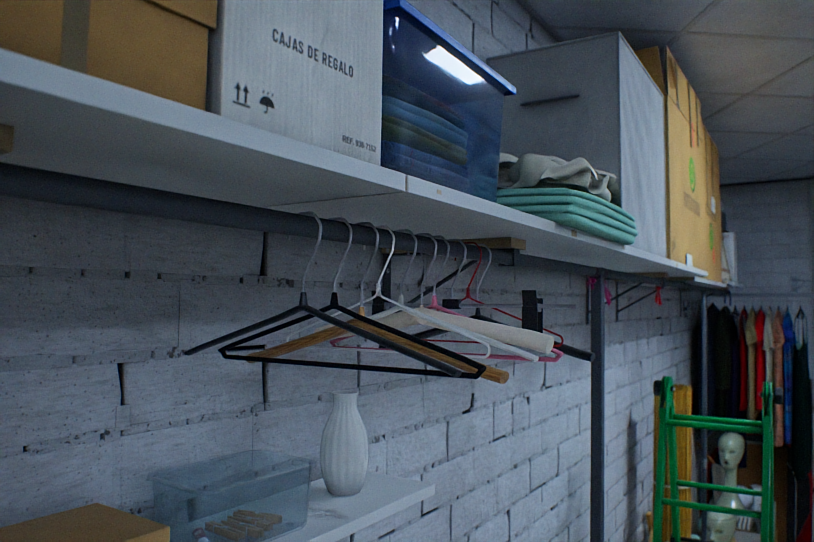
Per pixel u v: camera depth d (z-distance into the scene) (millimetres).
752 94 2792
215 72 516
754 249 4757
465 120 1658
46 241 745
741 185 4825
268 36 553
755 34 2167
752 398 4206
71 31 410
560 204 1084
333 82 625
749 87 2706
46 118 419
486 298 1743
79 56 415
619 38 1537
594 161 1558
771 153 3875
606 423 2697
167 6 469
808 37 2176
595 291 1650
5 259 705
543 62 1641
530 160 1173
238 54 525
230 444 978
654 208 1850
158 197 544
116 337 822
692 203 2432
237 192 708
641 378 3249
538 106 1646
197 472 923
